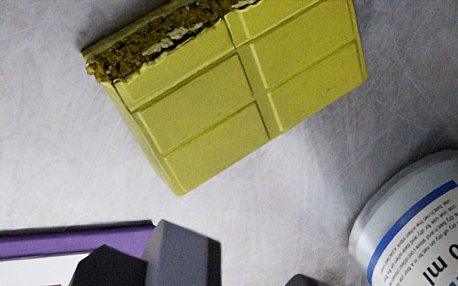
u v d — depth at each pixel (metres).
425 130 0.351
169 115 0.240
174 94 0.236
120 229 0.289
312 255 0.376
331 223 0.364
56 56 0.226
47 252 0.276
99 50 0.228
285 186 0.326
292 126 0.275
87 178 0.266
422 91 0.329
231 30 0.231
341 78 0.269
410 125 0.342
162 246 0.080
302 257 0.372
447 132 0.362
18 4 0.207
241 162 0.301
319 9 0.241
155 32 0.229
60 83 0.233
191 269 0.078
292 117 0.270
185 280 0.076
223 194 0.309
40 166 0.251
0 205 0.254
